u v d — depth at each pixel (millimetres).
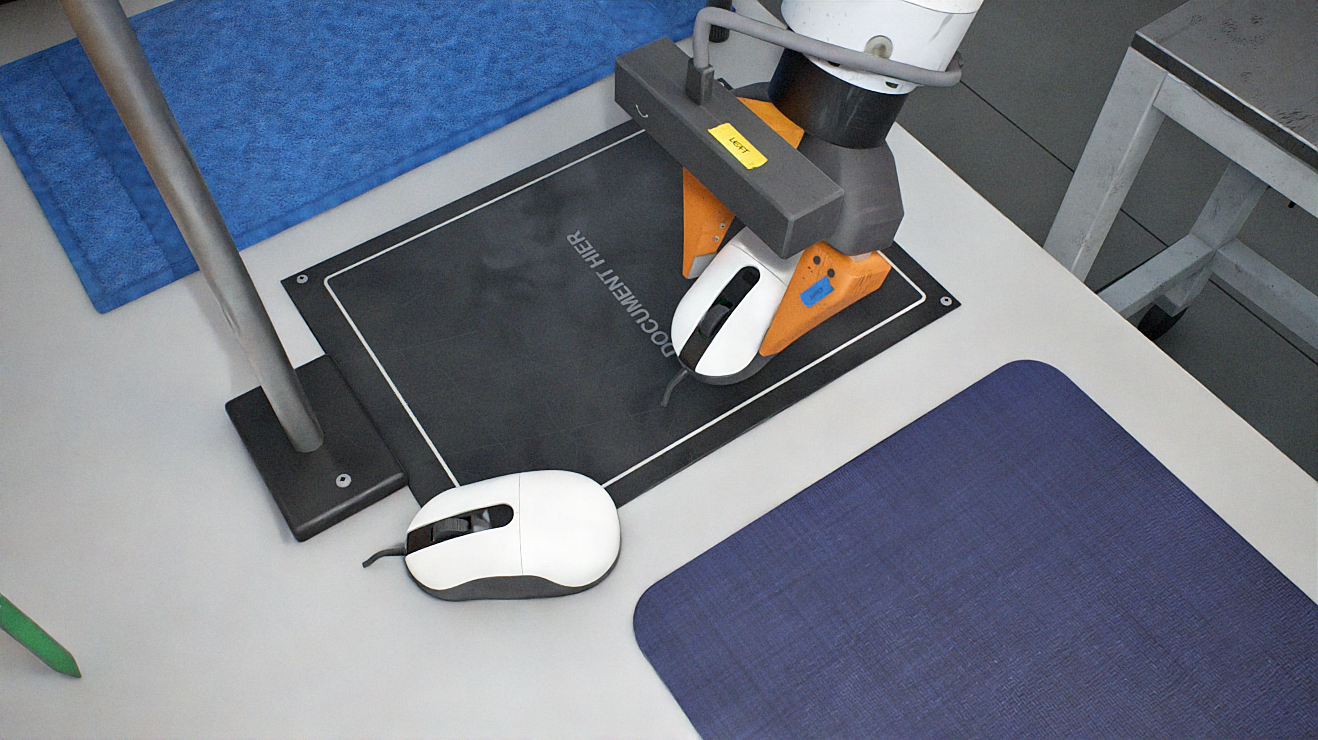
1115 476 613
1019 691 545
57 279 697
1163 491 608
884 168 521
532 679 551
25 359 662
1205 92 912
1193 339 1602
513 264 702
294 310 683
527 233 717
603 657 557
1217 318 1623
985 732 533
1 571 585
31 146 758
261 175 743
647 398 643
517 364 657
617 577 581
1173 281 1414
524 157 759
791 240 461
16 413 641
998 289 692
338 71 802
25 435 632
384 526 599
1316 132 868
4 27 835
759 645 558
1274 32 936
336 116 776
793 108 506
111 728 538
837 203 464
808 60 494
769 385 648
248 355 537
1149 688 546
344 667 554
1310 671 551
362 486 597
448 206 730
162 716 541
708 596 573
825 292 533
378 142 761
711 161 479
